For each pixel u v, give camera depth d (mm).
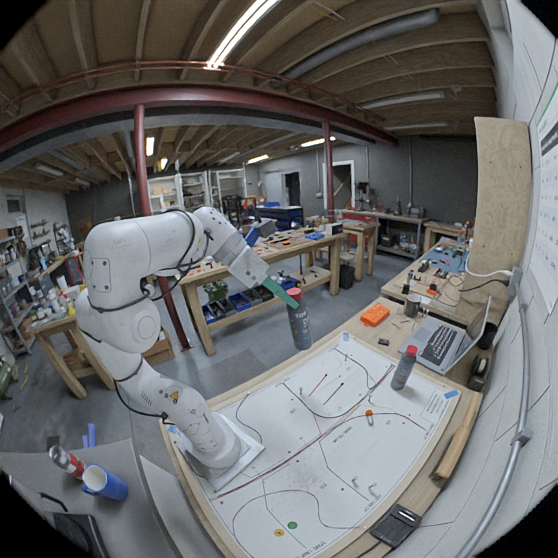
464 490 110
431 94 1376
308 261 3064
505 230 537
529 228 431
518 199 450
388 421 418
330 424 448
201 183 6808
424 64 944
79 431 718
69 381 955
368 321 875
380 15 518
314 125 2639
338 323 2214
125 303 180
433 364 571
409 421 398
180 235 267
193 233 287
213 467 312
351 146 4539
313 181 5973
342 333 824
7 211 1280
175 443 376
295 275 2820
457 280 1143
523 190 417
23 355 1133
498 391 296
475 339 423
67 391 1030
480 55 501
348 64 1187
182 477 289
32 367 1053
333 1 579
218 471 306
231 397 572
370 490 242
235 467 325
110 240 164
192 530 185
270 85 1698
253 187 8366
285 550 117
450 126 2176
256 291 2278
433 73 1130
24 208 1885
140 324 192
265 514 212
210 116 1854
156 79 1117
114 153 3065
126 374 266
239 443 379
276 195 7611
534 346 204
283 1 566
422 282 1166
